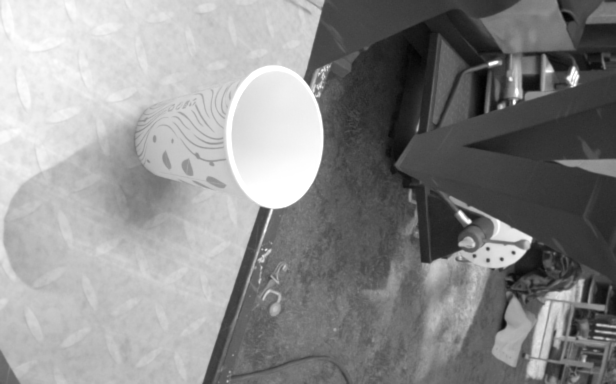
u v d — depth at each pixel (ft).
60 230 0.991
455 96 5.688
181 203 1.231
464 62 6.145
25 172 0.927
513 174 0.320
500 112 0.374
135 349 1.136
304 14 1.550
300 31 1.539
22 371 0.913
